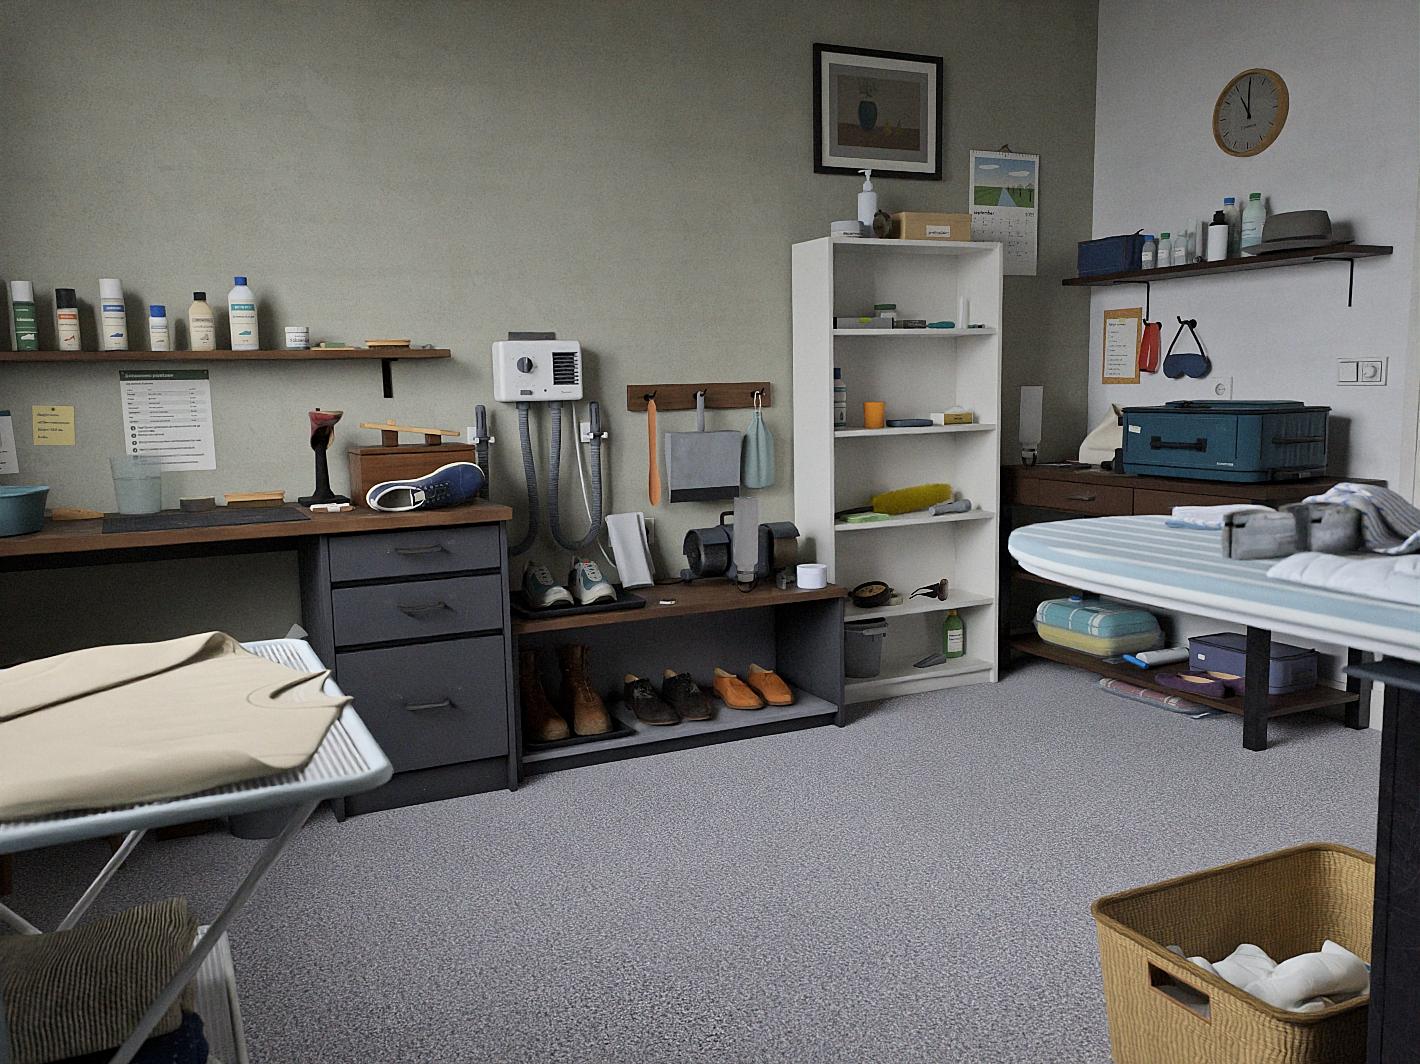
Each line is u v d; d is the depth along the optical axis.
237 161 3.120
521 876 2.592
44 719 1.268
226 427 3.179
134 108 3.007
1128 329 4.256
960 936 2.276
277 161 3.162
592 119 3.521
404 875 2.613
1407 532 1.143
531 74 3.428
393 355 3.193
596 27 3.496
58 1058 1.127
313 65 3.175
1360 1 3.407
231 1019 1.328
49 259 2.963
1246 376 3.835
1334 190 3.516
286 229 3.190
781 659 3.934
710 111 3.681
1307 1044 1.538
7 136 2.898
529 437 3.479
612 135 3.553
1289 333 3.683
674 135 3.638
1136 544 1.201
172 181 3.060
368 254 3.287
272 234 3.176
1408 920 1.376
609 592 3.292
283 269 3.197
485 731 3.071
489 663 3.056
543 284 3.511
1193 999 1.838
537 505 3.506
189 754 1.045
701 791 3.097
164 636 3.171
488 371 3.469
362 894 2.521
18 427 2.974
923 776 3.178
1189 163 3.976
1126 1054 1.812
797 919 2.359
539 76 3.439
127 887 2.591
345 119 3.224
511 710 3.097
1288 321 3.684
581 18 3.474
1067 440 4.452
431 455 3.112
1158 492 3.572
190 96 3.057
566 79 3.474
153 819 0.987
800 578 3.564
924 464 4.158
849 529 3.796
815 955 2.212
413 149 3.309
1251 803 2.941
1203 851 2.655
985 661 4.137
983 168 4.134
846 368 3.976
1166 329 4.113
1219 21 3.833
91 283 3.007
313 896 2.518
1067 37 4.242
